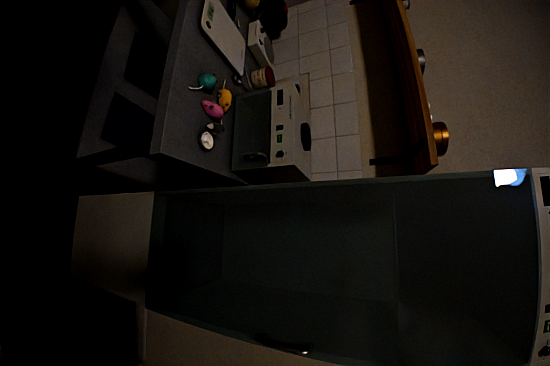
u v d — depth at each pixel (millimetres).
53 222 761
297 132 590
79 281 831
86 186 896
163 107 407
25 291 633
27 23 631
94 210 783
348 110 804
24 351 263
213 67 552
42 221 723
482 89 626
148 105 929
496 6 628
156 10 958
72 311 783
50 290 718
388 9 722
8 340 271
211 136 518
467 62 658
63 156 809
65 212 807
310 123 865
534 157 531
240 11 714
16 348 260
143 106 904
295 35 977
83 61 876
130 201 689
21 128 661
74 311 791
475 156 609
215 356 843
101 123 729
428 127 512
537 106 542
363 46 831
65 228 802
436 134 523
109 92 757
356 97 806
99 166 720
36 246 694
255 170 606
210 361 848
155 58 958
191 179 1079
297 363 709
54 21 733
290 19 1010
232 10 629
